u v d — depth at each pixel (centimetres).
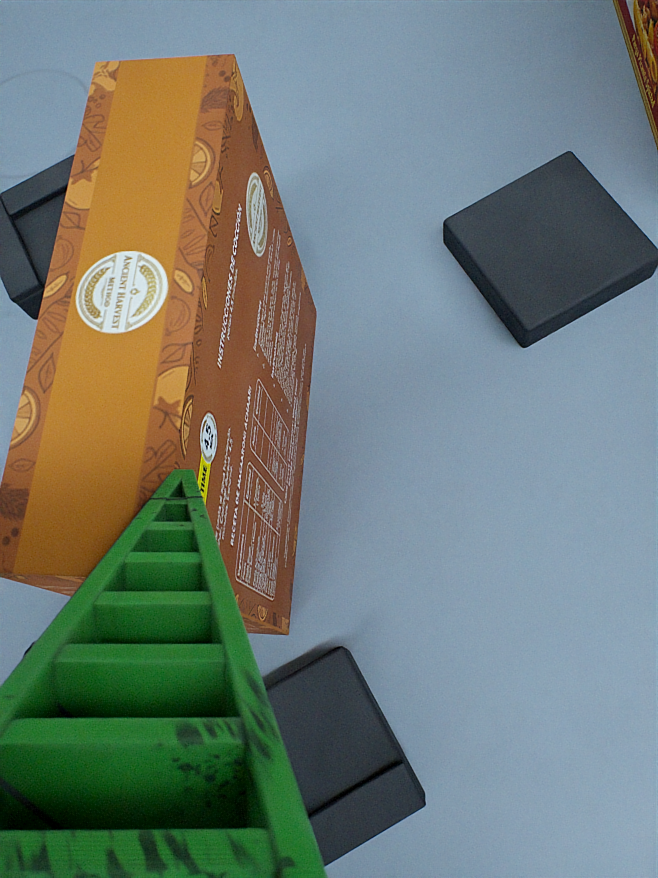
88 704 7.3
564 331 28.2
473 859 22.7
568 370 27.6
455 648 24.9
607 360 27.5
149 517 11.5
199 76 17.8
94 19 37.3
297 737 23.1
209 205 16.5
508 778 23.3
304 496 27.4
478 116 32.1
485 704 24.1
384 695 24.7
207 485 16.6
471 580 25.5
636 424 26.6
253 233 20.0
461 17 34.1
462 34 33.7
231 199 17.9
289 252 24.5
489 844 22.8
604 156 30.5
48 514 14.5
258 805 5.4
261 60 34.9
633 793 22.7
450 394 27.9
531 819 22.9
